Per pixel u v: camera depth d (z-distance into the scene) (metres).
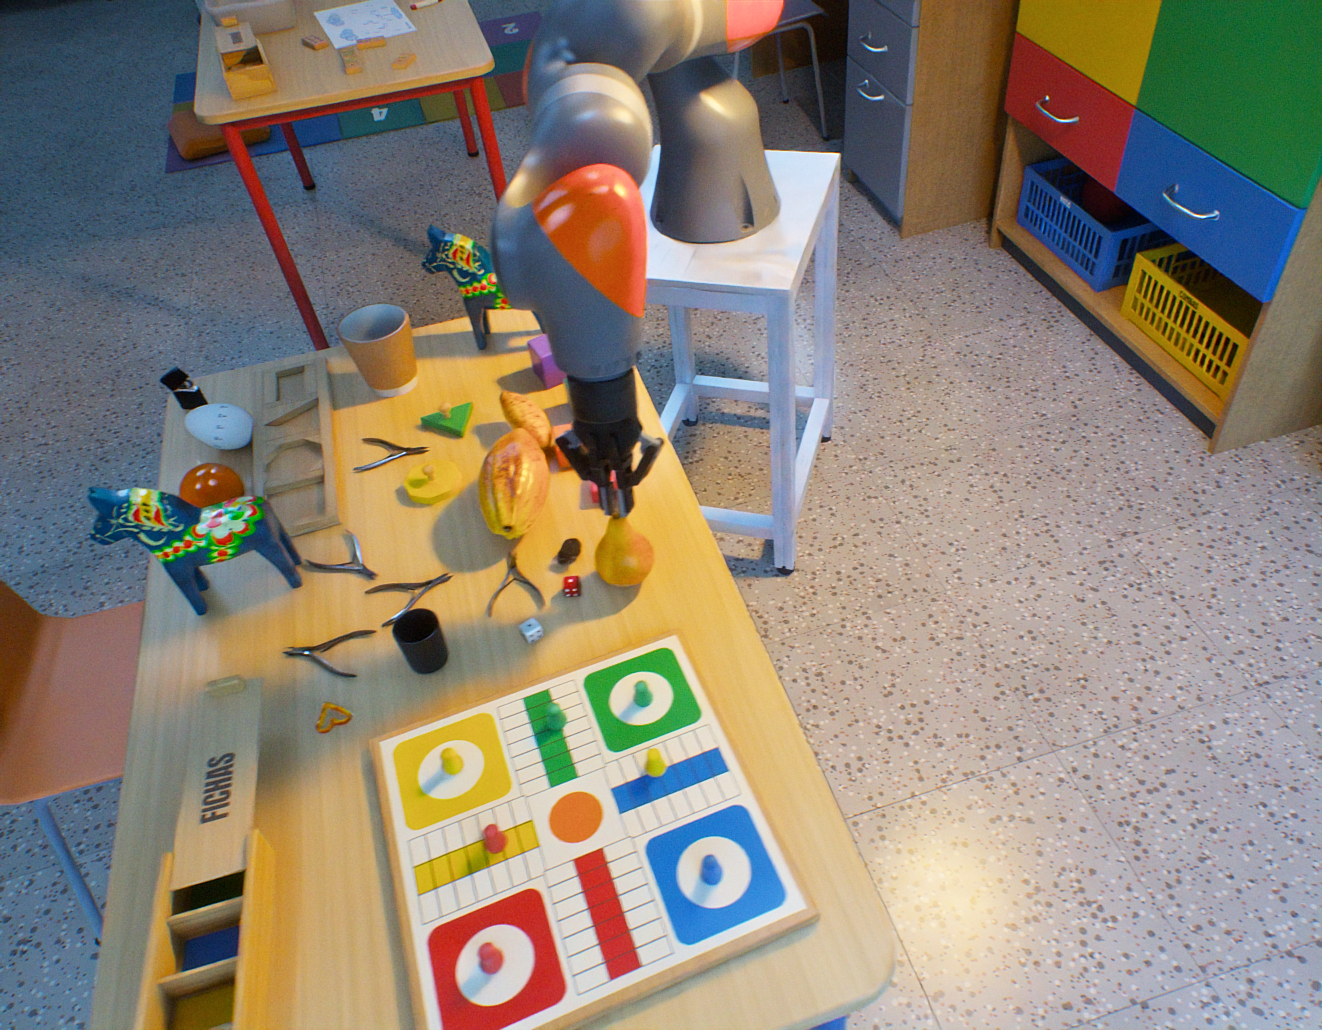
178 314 3.112
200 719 1.087
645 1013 0.882
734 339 2.788
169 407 1.569
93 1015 0.927
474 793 1.032
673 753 1.044
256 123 2.442
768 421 2.527
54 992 1.674
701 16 1.430
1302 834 1.676
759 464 2.416
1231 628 1.970
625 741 1.060
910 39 2.679
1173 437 2.359
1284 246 1.937
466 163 3.693
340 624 1.226
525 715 1.094
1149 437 2.366
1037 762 1.801
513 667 1.157
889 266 2.978
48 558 2.395
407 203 3.511
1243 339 2.186
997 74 2.814
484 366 1.580
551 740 1.069
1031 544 2.163
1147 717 1.847
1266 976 1.531
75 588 2.317
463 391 1.539
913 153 2.897
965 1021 1.517
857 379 2.615
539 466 1.296
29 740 1.515
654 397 2.635
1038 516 2.219
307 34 2.680
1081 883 1.645
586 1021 0.876
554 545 1.290
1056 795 1.754
